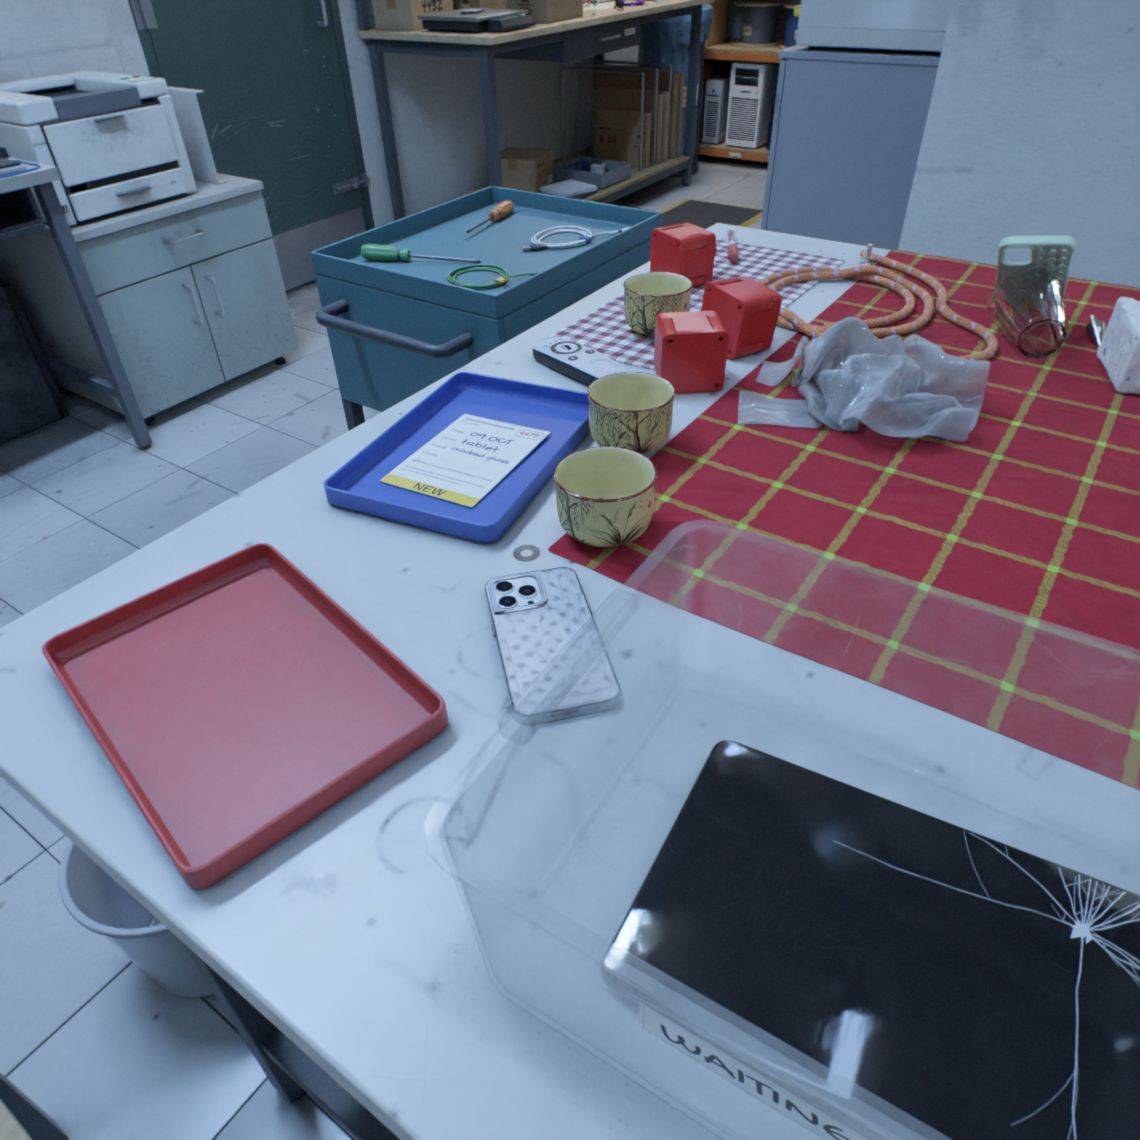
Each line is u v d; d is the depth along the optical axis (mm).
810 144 2437
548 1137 364
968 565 666
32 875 1371
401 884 462
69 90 2384
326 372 2872
